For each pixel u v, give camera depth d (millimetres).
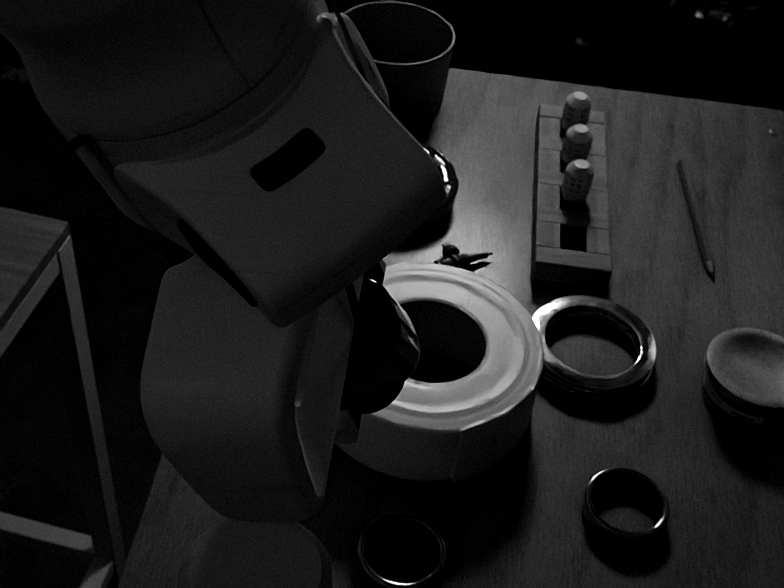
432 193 305
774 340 784
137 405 1765
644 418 768
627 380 771
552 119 984
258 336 345
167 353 352
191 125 299
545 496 713
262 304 295
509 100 1044
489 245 889
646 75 2596
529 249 889
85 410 1199
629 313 821
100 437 1258
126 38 275
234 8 287
